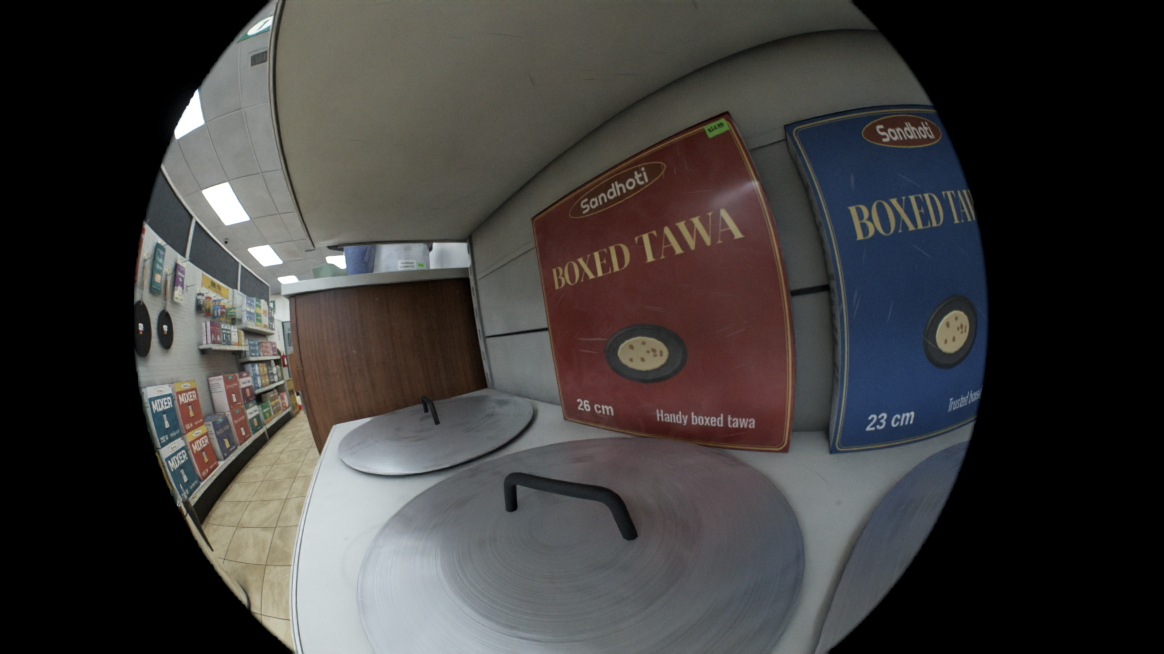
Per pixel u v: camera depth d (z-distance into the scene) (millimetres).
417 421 339
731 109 166
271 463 868
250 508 351
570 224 286
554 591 72
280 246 3118
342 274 768
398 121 190
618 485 152
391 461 221
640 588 67
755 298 156
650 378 232
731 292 169
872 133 50
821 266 141
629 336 245
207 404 499
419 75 142
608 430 279
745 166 142
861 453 81
